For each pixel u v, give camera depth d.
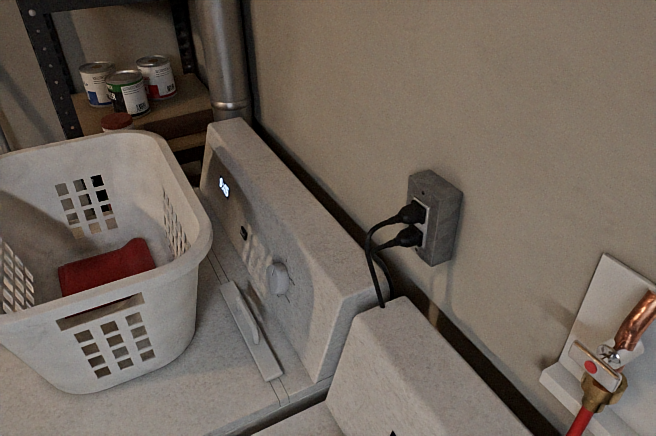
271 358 0.821
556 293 0.535
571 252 0.501
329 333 0.744
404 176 0.745
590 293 0.486
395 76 0.691
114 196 1.048
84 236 1.052
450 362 0.616
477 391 0.582
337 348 0.768
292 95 1.056
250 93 1.321
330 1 0.795
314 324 0.782
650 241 0.421
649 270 0.429
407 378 0.598
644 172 0.408
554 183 0.495
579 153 0.459
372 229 0.632
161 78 1.586
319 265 0.770
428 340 0.645
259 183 0.970
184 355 0.840
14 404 0.767
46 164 0.965
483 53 0.531
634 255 0.438
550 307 0.549
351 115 0.842
